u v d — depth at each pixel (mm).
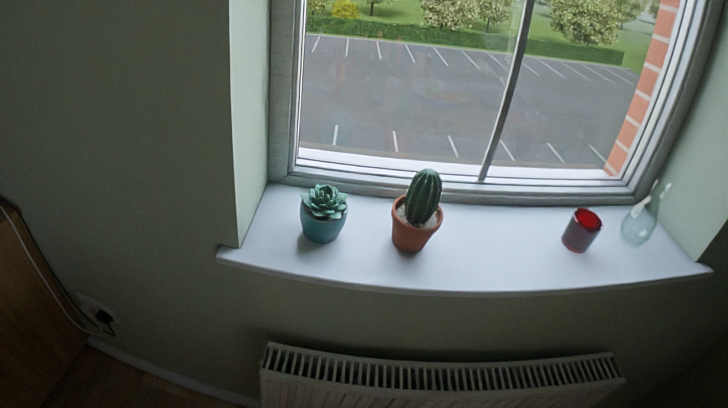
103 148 499
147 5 397
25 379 576
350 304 498
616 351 430
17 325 602
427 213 465
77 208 586
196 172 465
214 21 383
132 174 502
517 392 380
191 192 481
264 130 606
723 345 346
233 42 400
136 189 512
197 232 512
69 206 593
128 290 660
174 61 413
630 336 408
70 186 565
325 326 537
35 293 688
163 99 436
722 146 328
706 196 341
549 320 430
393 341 519
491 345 479
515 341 464
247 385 739
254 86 511
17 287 631
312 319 536
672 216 408
